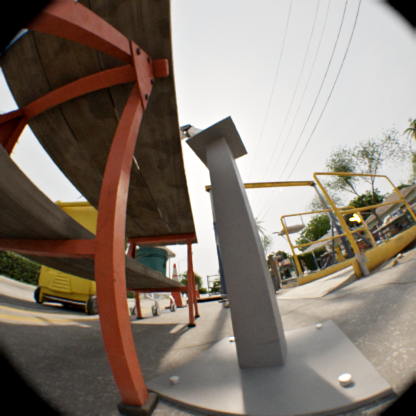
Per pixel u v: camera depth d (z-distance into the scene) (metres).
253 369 0.198
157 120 0.476
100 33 0.083
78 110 0.352
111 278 0.147
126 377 0.102
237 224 0.388
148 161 0.622
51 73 0.207
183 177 0.744
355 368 0.093
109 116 0.413
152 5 0.170
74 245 0.156
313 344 0.229
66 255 0.155
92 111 0.376
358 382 0.065
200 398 0.122
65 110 0.330
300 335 0.307
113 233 0.165
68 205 1.338
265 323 0.246
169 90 0.396
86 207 1.488
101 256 0.154
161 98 0.412
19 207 0.085
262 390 0.126
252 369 0.198
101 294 0.138
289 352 0.231
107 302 0.136
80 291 0.969
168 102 0.429
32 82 0.187
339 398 0.057
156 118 0.468
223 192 0.464
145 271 0.435
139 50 0.186
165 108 0.445
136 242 1.249
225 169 0.509
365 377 0.065
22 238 0.140
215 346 0.365
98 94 0.338
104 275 0.147
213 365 0.238
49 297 0.847
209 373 0.203
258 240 0.384
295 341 0.279
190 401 0.114
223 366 0.229
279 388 0.121
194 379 0.181
